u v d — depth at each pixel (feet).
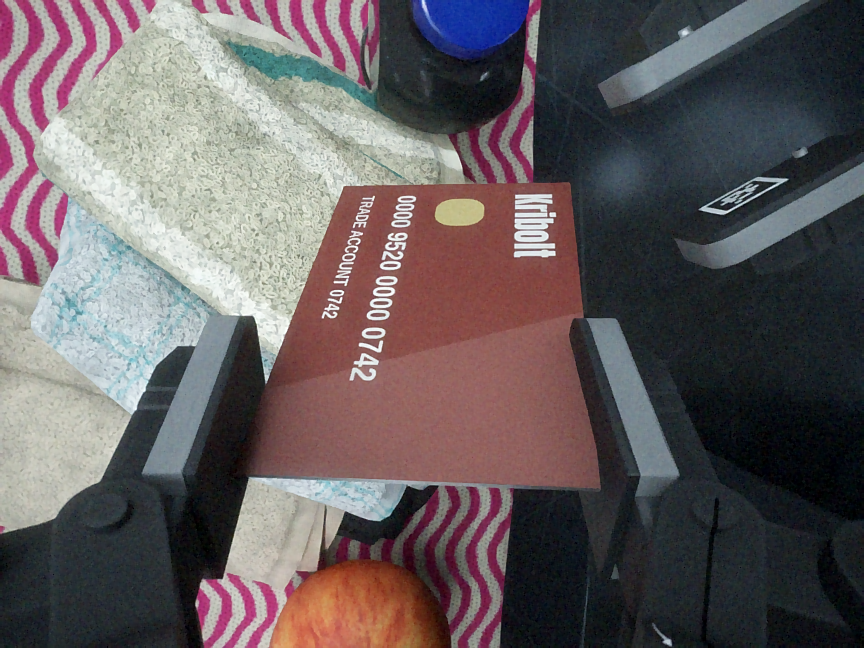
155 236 0.697
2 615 0.241
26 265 0.878
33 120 0.860
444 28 0.683
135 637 0.210
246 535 0.847
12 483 0.811
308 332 0.416
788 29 1.050
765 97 1.053
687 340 1.066
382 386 0.376
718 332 1.075
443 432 0.348
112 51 0.875
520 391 0.366
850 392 1.131
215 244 0.700
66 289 0.711
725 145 1.048
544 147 0.996
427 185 0.541
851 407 1.134
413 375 0.381
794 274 1.091
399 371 0.384
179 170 0.692
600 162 1.014
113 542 0.248
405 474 0.330
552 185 0.526
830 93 1.074
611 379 0.333
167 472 0.280
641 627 0.221
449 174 0.840
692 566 0.245
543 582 1.059
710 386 1.081
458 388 0.371
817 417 1.123
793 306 1.096
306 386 0.381
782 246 0.406
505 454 0.335
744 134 1.053
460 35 0.686
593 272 1.027
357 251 0.478
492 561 1.036
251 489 0.835
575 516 1.058
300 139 0.745
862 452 1.146
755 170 1.062
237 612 0.972
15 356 0.801
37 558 0.261
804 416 1.119
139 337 0.723
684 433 0.323
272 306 0.718
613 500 0.304
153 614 0.226
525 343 0.394
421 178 0.820
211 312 0.767
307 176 0.741
